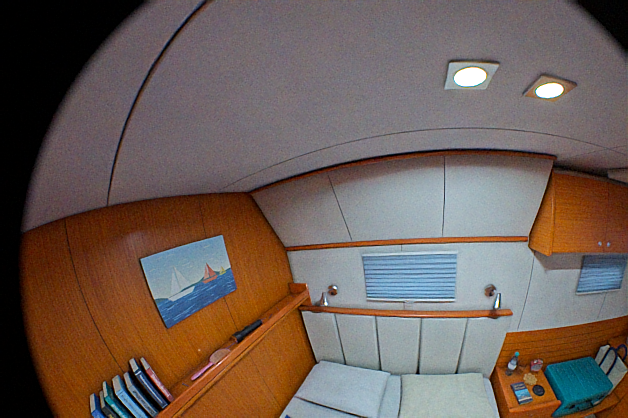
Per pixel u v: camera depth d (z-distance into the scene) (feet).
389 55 0.503
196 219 2.126
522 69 0.402
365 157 2.249
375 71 0.619
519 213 2.358
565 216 1.813
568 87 0.344
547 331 2.979
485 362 3.508
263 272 3.545
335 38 0.388
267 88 0.614
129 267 1.206
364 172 2.517
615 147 0.597
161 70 0.215
